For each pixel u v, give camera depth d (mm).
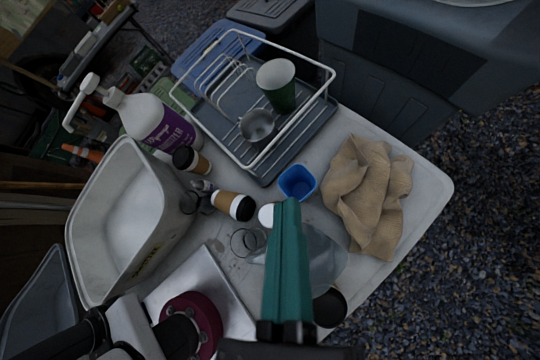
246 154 460
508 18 223
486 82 263
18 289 491
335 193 331
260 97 492
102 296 367
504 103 873
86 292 353
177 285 419
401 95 470
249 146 463
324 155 403
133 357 210
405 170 282
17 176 578
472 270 762
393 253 298
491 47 227
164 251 427
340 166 360
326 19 428
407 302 829
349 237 348
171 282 426
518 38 212
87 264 404
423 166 336
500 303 683
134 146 406
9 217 354
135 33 2701
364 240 293
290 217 140
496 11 230
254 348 79
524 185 760
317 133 421
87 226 470
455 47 262
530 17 214
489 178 819
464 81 294
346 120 407
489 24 229
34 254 464
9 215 352
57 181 724
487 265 740
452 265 794
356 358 65
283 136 441
